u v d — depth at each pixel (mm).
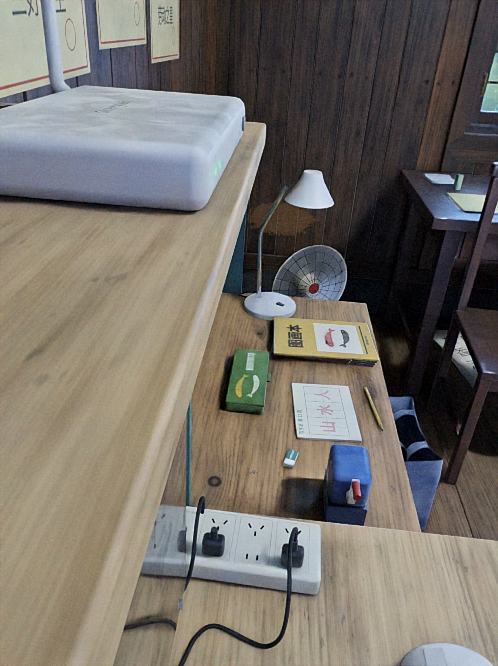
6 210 235
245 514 714
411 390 2283
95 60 814
